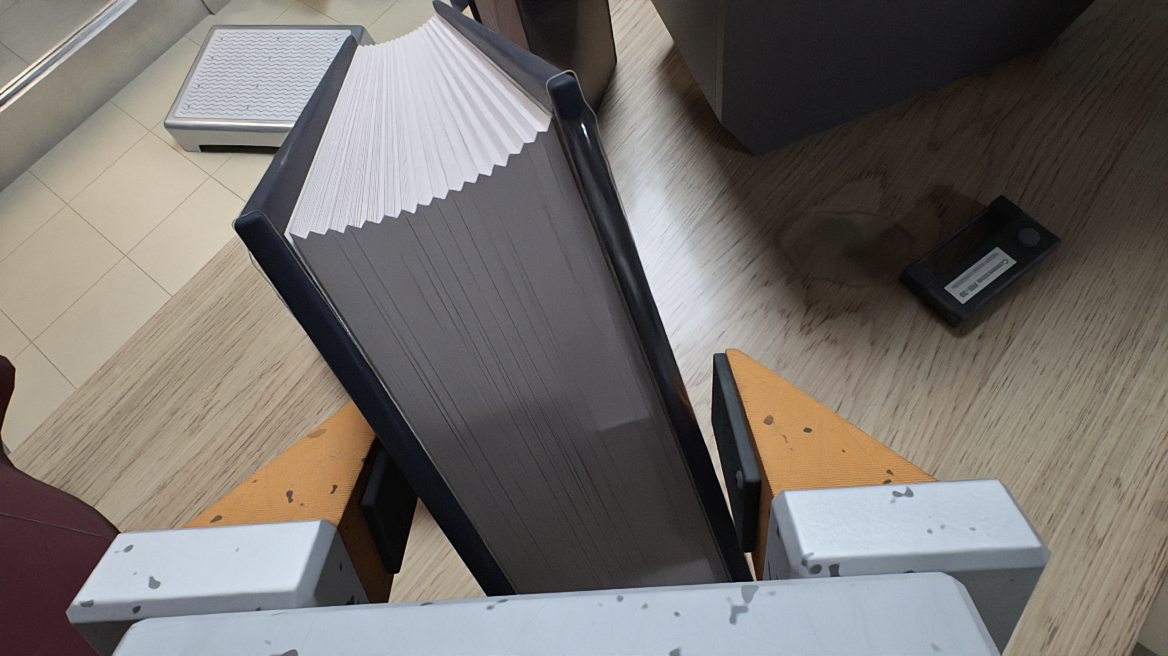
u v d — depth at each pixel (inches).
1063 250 19.40
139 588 3.02
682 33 20.51
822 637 2.31
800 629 2.33
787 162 21.97
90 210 75.28
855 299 19.70
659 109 23.64
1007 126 21.34
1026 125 21.25
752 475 3.64
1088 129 20.88
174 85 81.79
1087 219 19.68
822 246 20.55
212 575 3.05
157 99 81.20
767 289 20.23
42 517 13.41
